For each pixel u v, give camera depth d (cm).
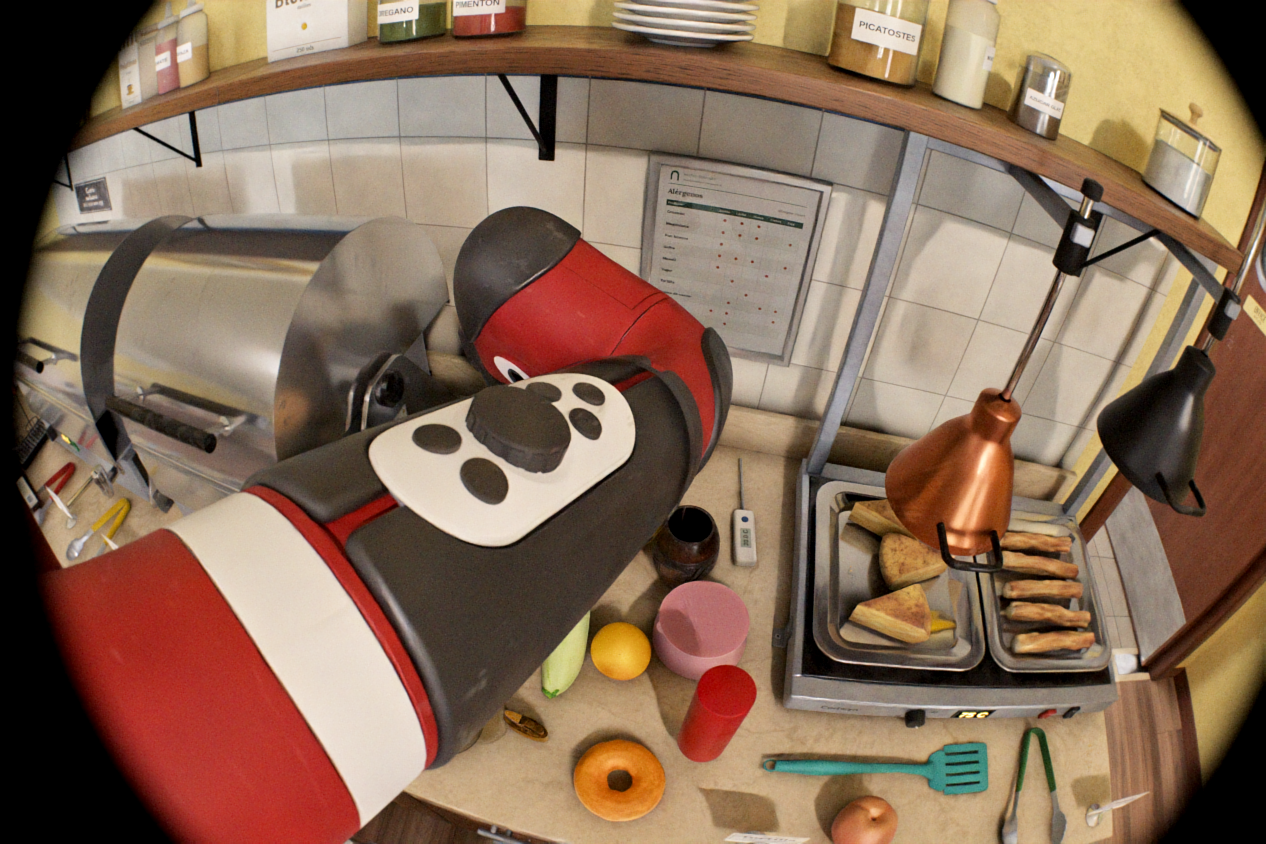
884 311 83.8
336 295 57.4
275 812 7.0
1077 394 85.1
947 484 58.7
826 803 58.2
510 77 69.7
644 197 79.2
